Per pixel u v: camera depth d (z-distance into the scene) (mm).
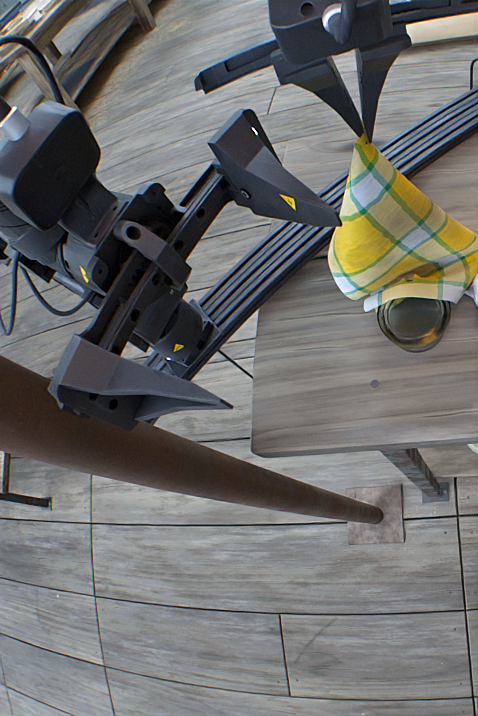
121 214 162
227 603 1179
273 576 1202
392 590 1204
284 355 475
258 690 1125
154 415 192
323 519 1241
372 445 462
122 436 251
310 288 492
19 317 1380
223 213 1461
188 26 1864
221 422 1293
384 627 1181
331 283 493
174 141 1568
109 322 180
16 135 92
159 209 184
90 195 152
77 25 2186
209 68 182
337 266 397
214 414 1298
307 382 469
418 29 1588
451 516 1299
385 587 1205
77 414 170
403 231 371
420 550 1228
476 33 1643
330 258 395
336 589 1200
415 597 1201
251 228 1451
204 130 1575
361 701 1133
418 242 399
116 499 1231
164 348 402
